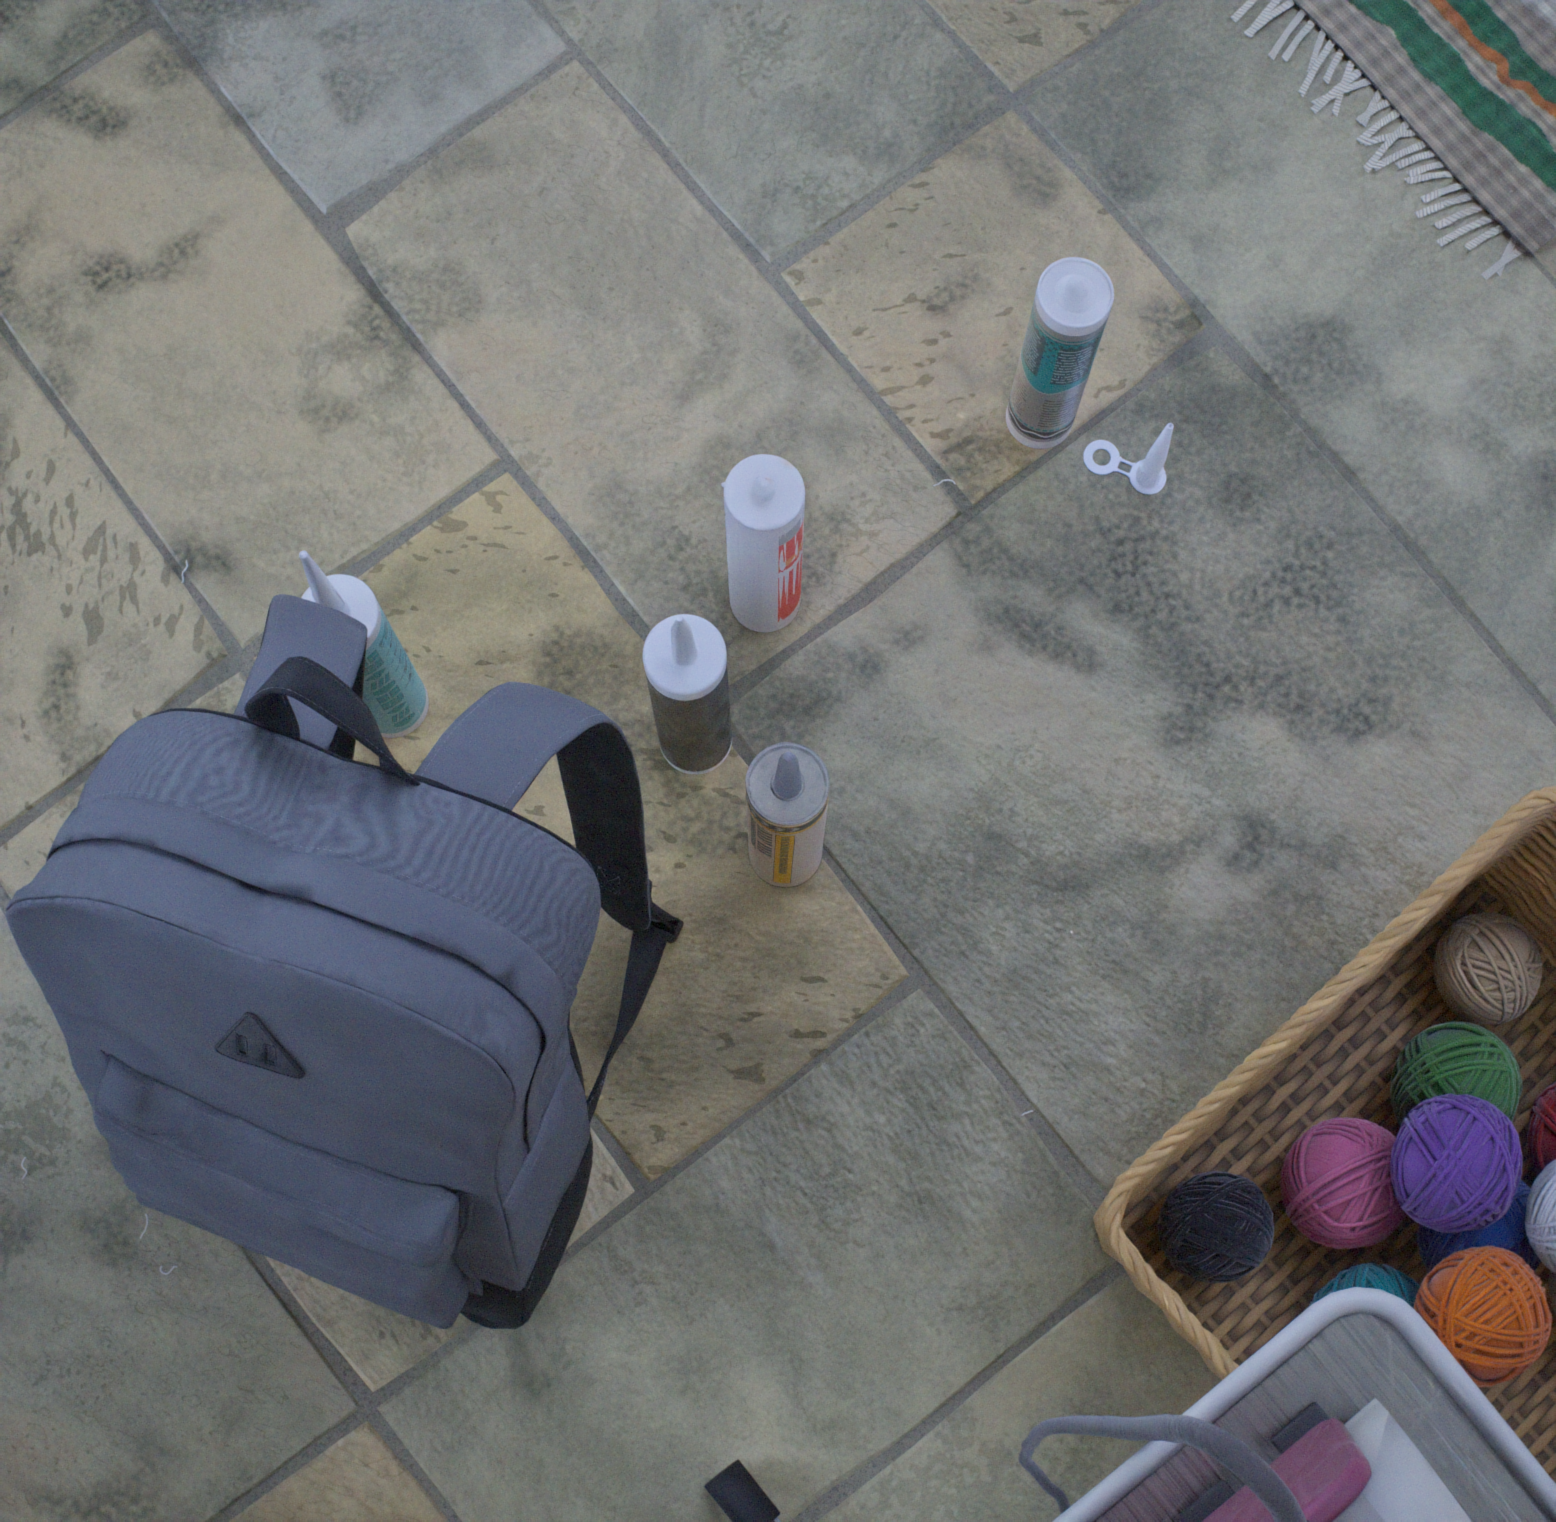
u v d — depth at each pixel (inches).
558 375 65.42
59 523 64.13
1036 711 63.49
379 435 64.89
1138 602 64.25
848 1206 60.38
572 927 47.15
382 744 45.40
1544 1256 55.87
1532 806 55.56
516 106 67.33
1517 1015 59.72
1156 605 64.25
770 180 66.93
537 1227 53.81
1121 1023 61.60
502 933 45.44
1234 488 65.08
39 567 63.83
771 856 58.23
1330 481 65.19
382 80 67.44
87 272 65.90
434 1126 47.72
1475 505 65.14
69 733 62.77
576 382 65.39
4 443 64.65
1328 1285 58.10
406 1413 58.90
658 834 62.50
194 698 63.15
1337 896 62.50
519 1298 55.73
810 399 65.39
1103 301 57.25
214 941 44.05
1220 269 66.61
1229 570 64.52
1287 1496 20.51
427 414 65.06
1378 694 63.80
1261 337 66.15
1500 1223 57.10
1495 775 63.35
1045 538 64.62
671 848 62.42
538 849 46.52
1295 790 63.14
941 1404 59.27
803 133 67.30
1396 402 65.79
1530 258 67.03
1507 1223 57.08
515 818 46.60
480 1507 58.39
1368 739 63.50
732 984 61.63
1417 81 67.95
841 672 63.62
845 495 64.76
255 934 44.21
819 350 65.73
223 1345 59.17
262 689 44.72
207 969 44.46
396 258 66.16
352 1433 58.78
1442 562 64.73
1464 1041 58.40
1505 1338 54.03
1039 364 59.85
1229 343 66.15
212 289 65.82
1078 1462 58.97
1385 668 63.98
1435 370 66.05
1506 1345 54.20
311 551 64.09
